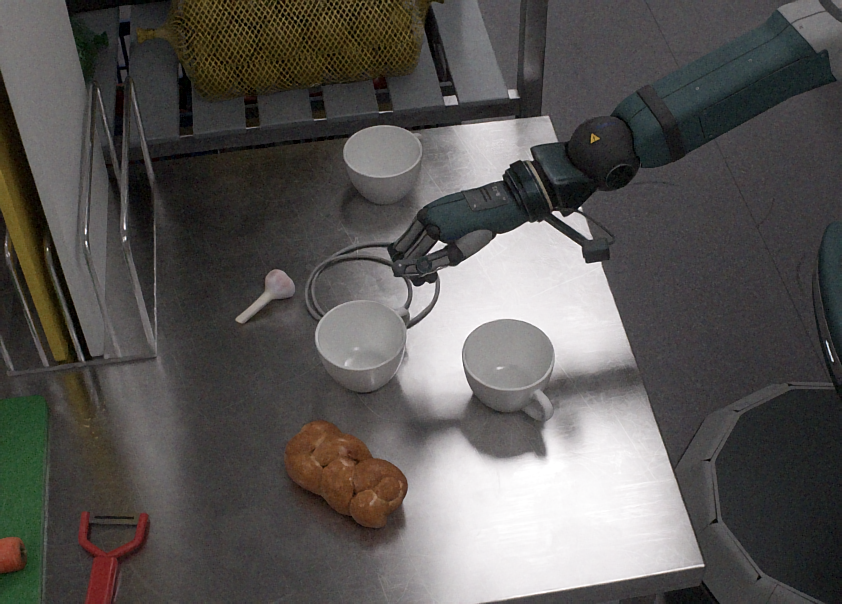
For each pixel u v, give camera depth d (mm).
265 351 1335
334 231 1458
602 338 1346
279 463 1237
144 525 1176
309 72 1611
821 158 2909
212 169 1534
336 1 1584
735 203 2802
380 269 1417
